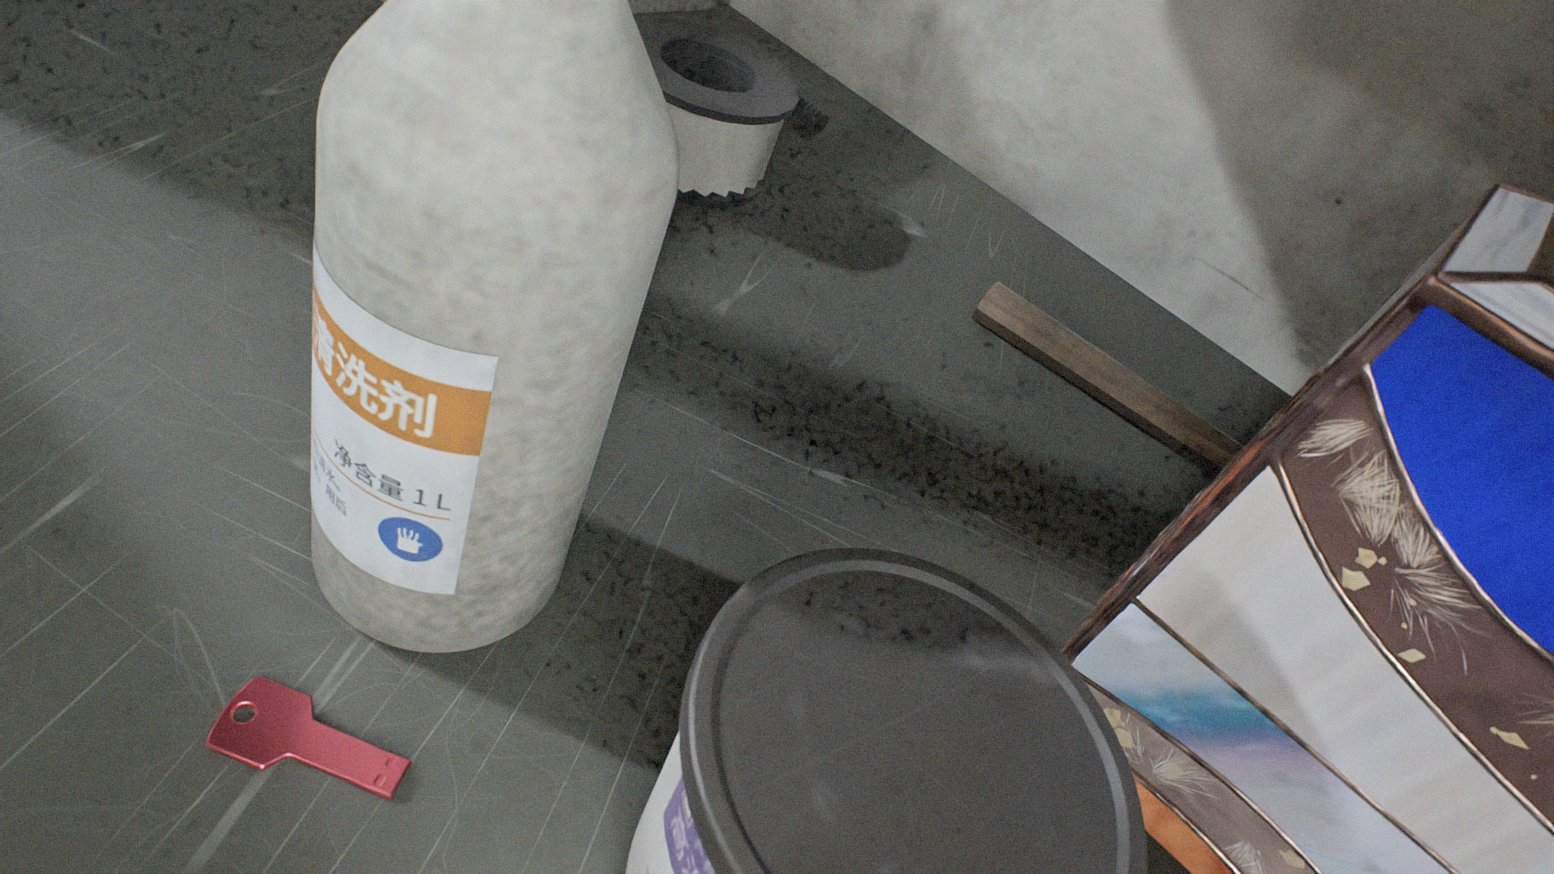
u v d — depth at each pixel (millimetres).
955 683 239
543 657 319
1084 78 697
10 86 441
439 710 295
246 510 324
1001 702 239
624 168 205
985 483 455
